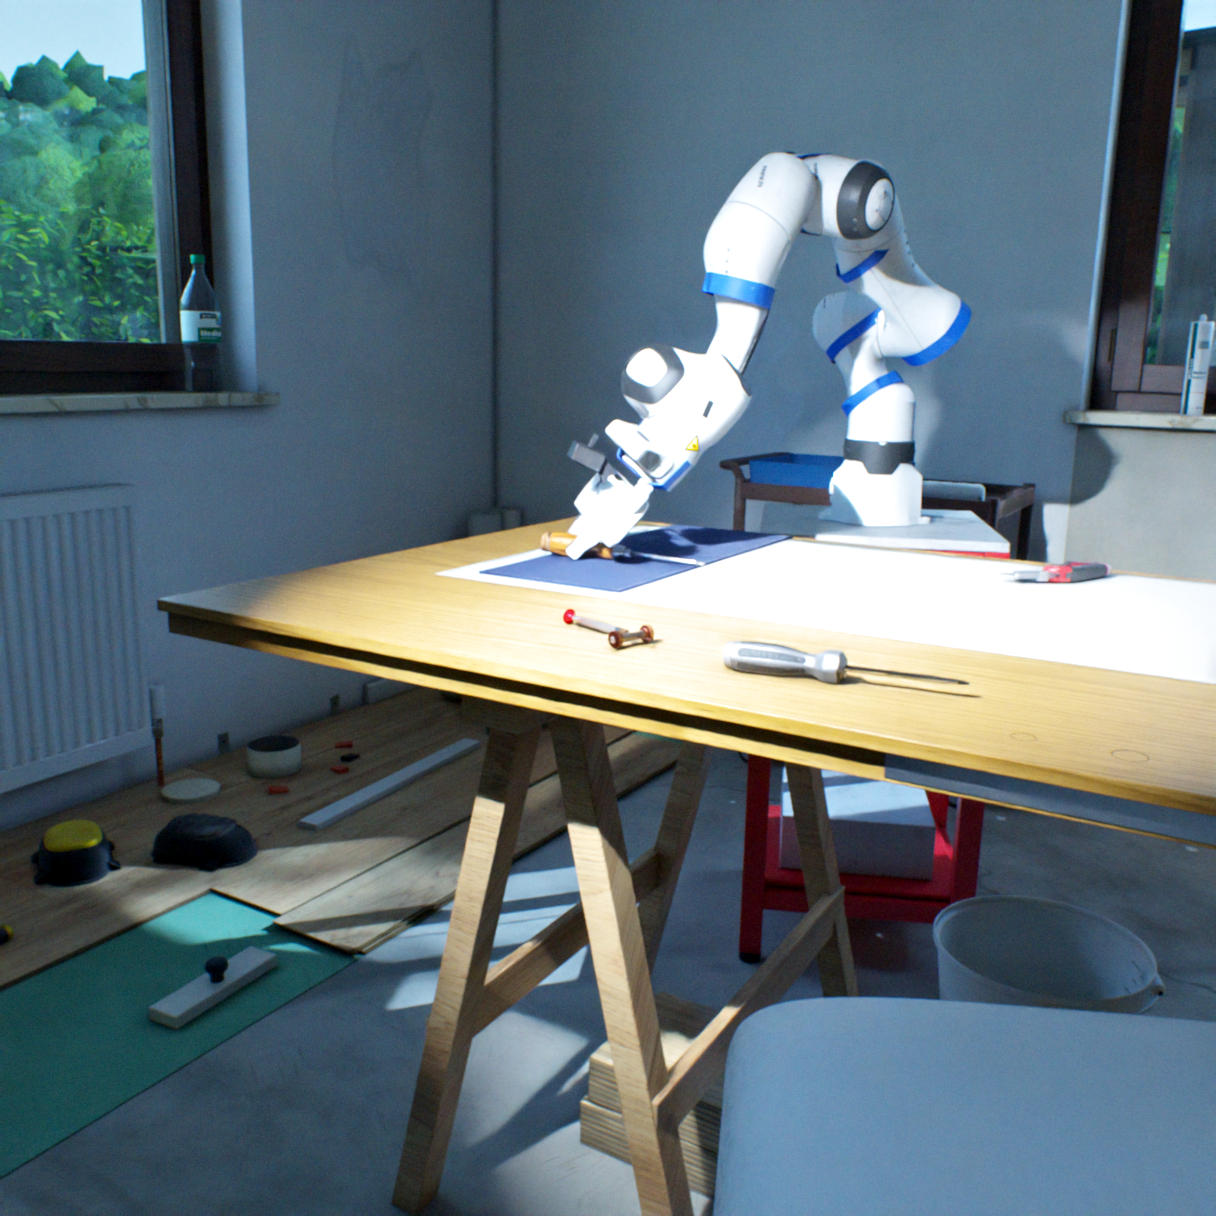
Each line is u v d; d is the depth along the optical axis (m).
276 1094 1.610
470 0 3.387
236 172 2.800
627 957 1.167
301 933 2.031
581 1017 1.815
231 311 2.891
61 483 2.463
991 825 2.608
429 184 3.338
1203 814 0.740
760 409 3.269
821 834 1.636
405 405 3.373
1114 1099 0.587
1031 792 0.795
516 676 0.996
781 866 2.017
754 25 3.085
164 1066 1.664
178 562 2.751
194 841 2.296
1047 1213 0.506
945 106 2.872
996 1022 0.666
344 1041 1.738
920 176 2.932
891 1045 0.642
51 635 2.385
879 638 1.124
